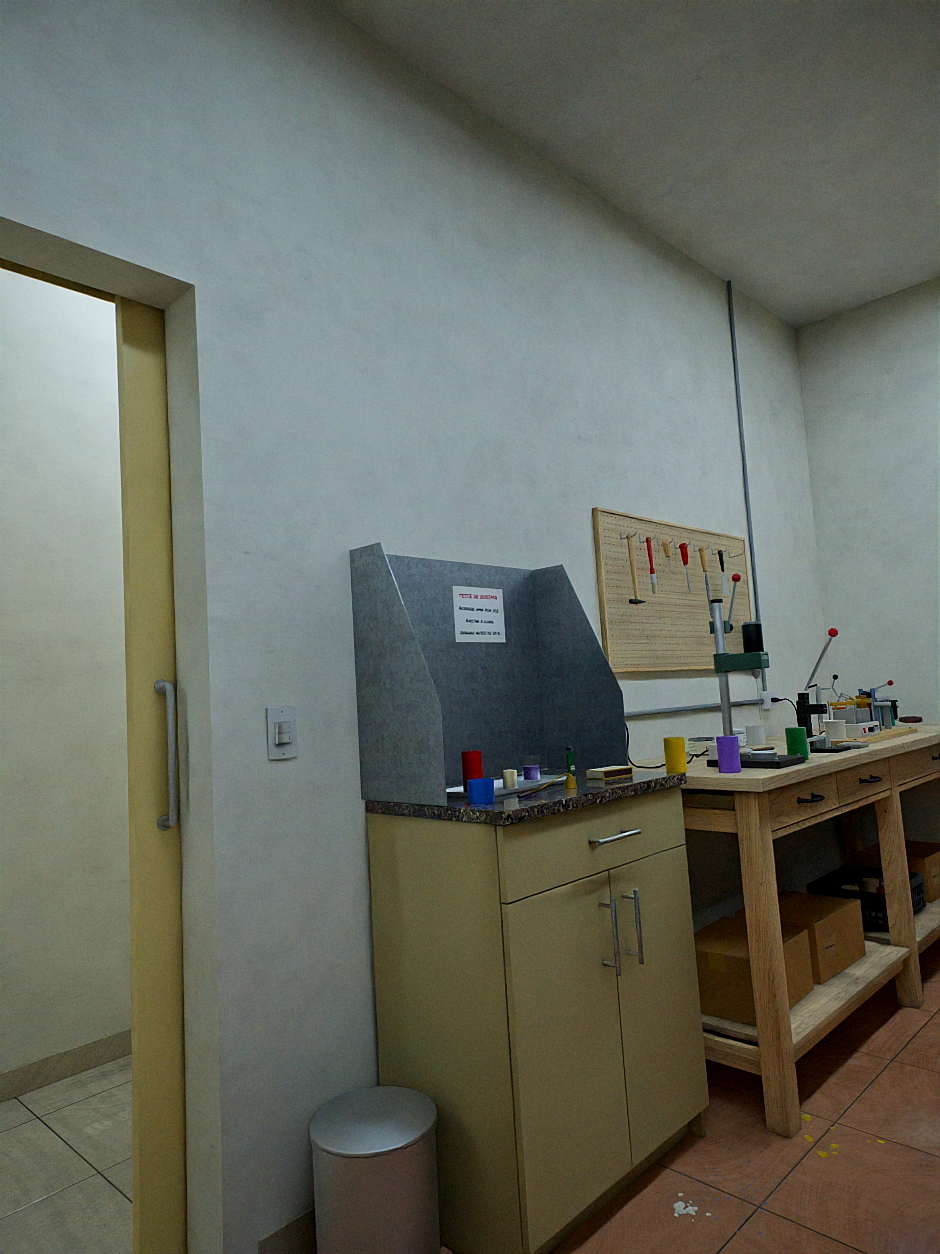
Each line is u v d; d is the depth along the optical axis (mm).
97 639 2893
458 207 2467
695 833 3075
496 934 1656
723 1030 2268
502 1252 1630
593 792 1860
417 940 1823
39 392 2844
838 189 3128
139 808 1753
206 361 1799
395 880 1880
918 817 3878
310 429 1982
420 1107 1669
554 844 1764
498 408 2504
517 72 2439
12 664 2692
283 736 1820
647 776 2112
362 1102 1677
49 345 2886
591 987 1803
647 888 2000
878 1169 1934
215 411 1801
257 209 1940
